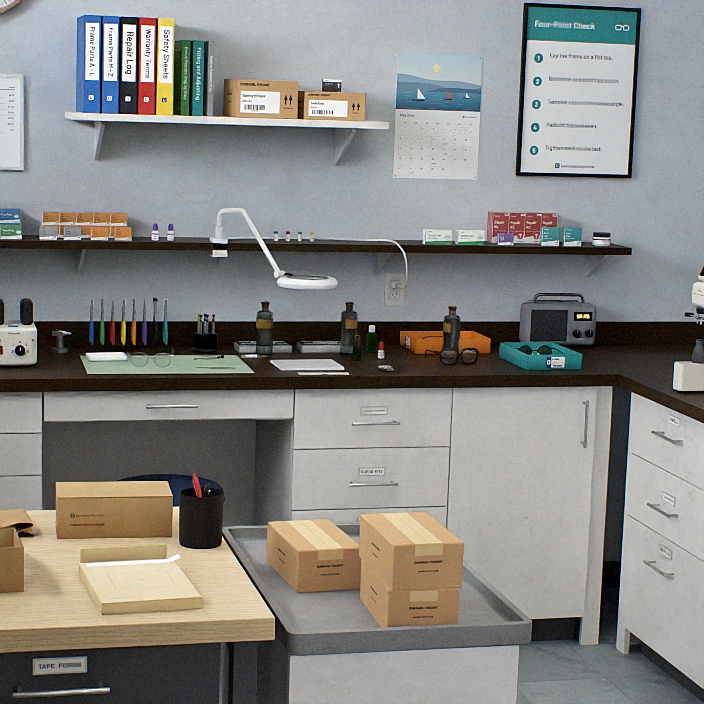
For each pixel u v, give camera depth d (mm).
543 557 5342
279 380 5014
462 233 5591
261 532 3423
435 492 5218
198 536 3088
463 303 5804
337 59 5564
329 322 5677
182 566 2976
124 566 2892
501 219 5697
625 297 5947
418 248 5525
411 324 5749
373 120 5626
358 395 5108
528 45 5705
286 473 5179
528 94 5732
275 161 5567
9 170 5363
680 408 4850
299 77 5543
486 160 5744
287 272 5231
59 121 5377
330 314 5694
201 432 5618
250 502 5697
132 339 5441
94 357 5157
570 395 5278
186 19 5424
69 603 2740
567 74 5755
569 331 5779
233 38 5470
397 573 2819
